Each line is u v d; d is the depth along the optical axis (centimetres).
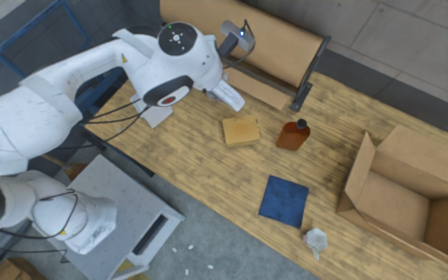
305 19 96.3
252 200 91.0
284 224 87.8
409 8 74.7
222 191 92.1
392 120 104.7
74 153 186.3
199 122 103.2
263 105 106.8
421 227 87.6
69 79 45.9
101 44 49.1
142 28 50.9
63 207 69.2
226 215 88.8
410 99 100.0
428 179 81.9
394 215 89.1
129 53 49.3
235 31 59.3
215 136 100.8
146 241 140.4
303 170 95.7
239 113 105.1
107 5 148.4
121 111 104.7
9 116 37.8
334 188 93.1
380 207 90.2
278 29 85.0
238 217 88.6
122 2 155.0
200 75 51.4
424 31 77.5
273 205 89.6
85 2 135.4
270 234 86.5
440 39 76.9
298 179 94.3
